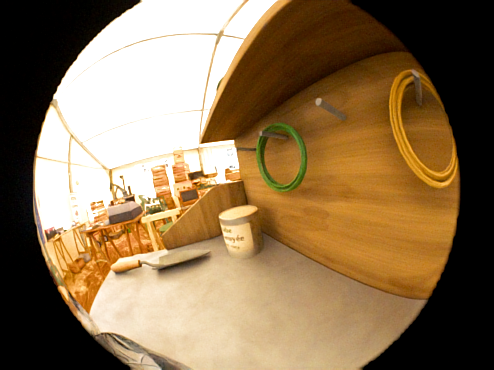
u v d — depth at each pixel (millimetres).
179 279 216
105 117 1604
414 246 51
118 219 939
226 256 292
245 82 134
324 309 107
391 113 53
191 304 152
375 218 108
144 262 237
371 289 95
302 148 163
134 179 3993
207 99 2898
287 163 238
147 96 1980
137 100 1912
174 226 353
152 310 122
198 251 307
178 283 203
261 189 346
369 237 116
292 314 117
